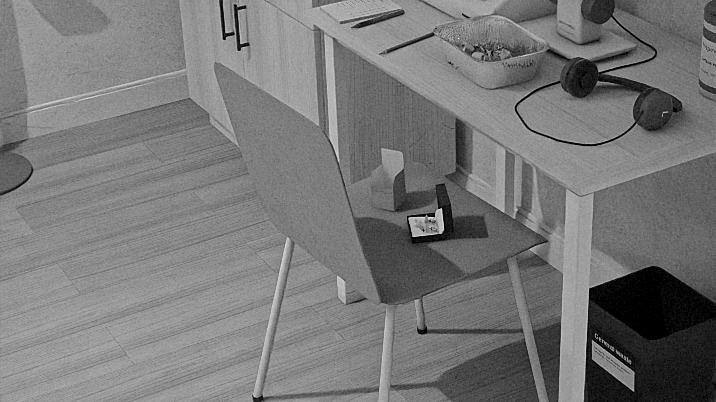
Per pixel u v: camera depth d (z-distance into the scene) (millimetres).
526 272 3447
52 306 3395
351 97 3452
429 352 3160
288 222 2717
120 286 3465
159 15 4312
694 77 2629
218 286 3447
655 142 2394
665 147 2377
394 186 2787
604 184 2365
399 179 2801
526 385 3036
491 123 2487
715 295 2958
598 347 2837
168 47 4371
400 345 3189
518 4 2840
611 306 2891
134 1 4251
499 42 2717
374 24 2935
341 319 3294
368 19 2962
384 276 2606
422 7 3012
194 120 4311
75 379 3122
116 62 4303
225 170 4002
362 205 2842
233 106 2625
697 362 2772
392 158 2814
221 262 3548
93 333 3283
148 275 3506
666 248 3064
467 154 3721
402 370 3103
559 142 2409
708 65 2513
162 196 3877
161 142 4182
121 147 4163
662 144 2386
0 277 3526
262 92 2457
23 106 4208
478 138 3648
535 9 2867
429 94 2648
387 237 2726
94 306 3388
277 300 2902
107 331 3289
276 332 3257
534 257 3509
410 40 2829
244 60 3751
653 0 2879
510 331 3222
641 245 3143
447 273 2600
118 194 3898
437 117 3613
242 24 3696
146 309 3367
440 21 2935
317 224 2568
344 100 3104
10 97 4176
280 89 3589
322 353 3174
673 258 3052
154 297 3413
